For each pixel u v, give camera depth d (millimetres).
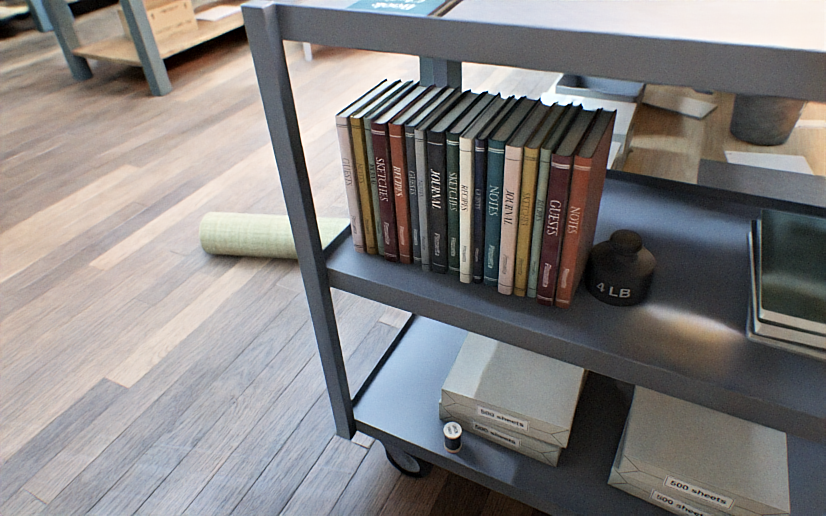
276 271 1589
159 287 1558
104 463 1122
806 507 833
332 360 862
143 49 2593
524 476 896
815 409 572
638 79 446
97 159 2214
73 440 1169
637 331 671
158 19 2855
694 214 859
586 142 615
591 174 602
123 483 1084
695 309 696
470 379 934
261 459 1111
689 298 712
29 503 1060
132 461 1122
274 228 1562
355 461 1096
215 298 1509
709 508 792
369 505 1024
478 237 708
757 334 638
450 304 700
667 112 1927
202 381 1279
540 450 899
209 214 1622
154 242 1735
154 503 1048
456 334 1155
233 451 1129
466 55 503
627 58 441
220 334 1398
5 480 1102
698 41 412
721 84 421
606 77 457
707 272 750
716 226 832
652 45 428
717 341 652
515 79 2678
